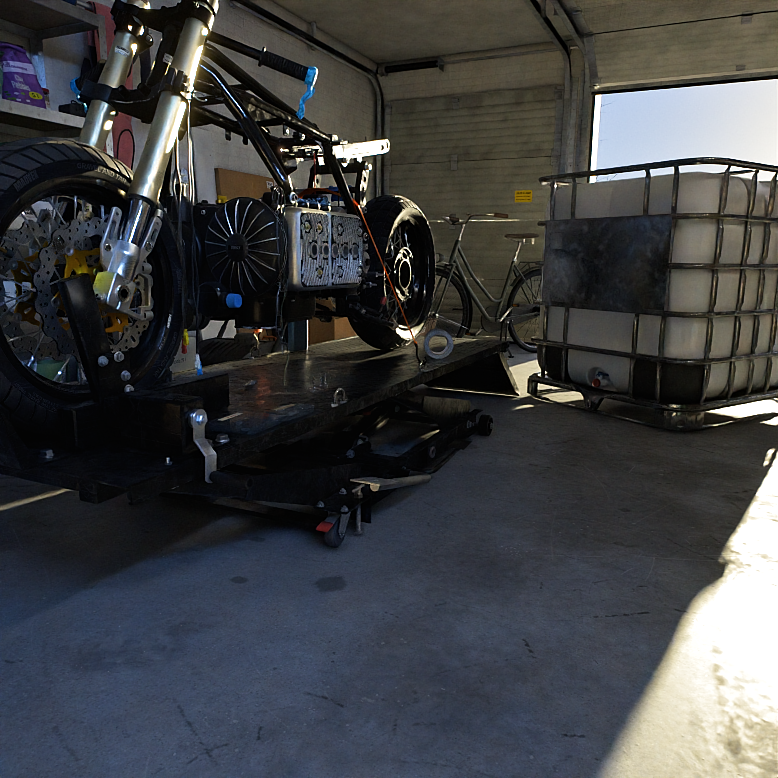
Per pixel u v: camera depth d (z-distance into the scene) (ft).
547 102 18.468
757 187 9.994
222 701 3.797
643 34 15.940
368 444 7.795
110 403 4.325
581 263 10.942
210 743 3.469
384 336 8.599
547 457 8.579
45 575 5.262
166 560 5.547
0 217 3.858
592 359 11.085
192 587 5.100
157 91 4.764
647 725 3.643
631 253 10.124
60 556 5.596
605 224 10.472
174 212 5.716
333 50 17.837
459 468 8.084
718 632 4.568
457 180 19.921
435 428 9.980
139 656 4.214
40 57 10.469
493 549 5.834
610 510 6.780
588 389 11.469
